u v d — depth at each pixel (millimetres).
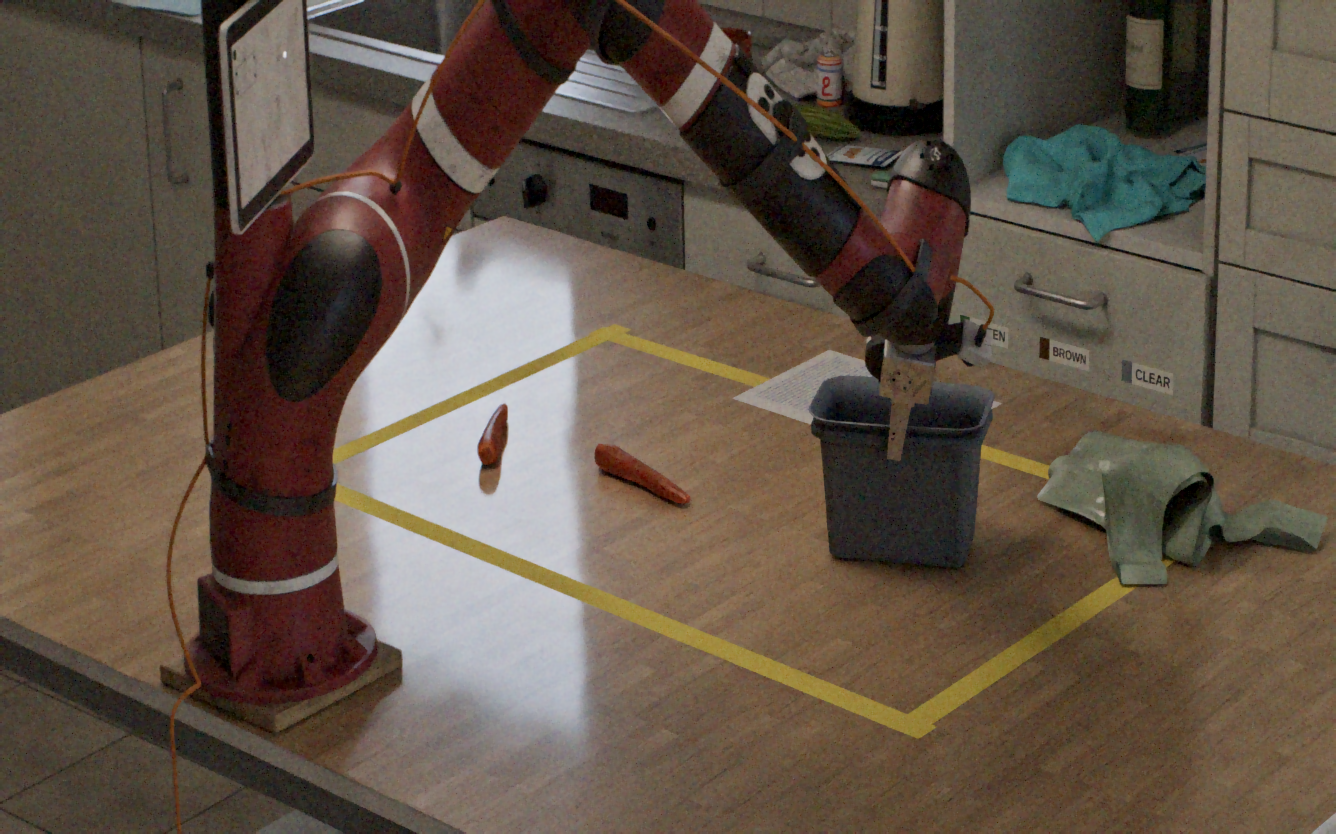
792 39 5048
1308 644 3355
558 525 3626
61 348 5616
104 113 5376
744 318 4237
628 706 3222
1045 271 4247
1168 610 3429
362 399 3972
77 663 3336
